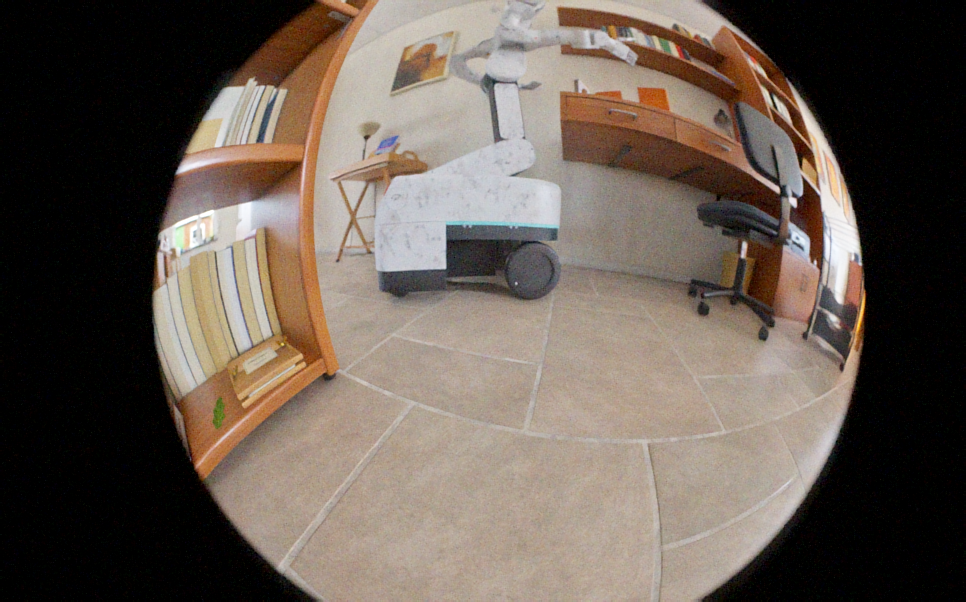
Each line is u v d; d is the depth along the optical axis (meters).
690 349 0.457
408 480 0.181
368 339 0.454
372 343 0.441
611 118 0.597
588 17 0.581
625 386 0.352
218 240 2.092
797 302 0.575
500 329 0.550
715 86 0.553
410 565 0.084
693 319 0.645
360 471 0.173
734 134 0.736
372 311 0.598
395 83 1.139
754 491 0.077
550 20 0.744
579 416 0.294
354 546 0.081
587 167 1.186
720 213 0.575
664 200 1.124
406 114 1.273
